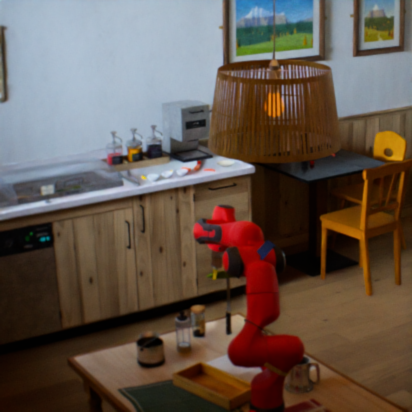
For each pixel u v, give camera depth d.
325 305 6.263
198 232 3.673
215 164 6.179
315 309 6.199
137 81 6.324
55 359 5.379
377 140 7.341
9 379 5.099
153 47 6.352
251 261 3.314
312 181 6.404
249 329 3.194
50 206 5.316
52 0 5.846
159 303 5.930
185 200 5.918
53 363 5.328
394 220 6.530
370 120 7.619
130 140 6.089
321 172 6.576
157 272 5.882
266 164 6.755
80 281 5.559
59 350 5.495
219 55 6.681
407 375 5.316
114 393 3.553
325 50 7.241
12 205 5.252
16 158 5.884
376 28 7.493
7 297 5.278
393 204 6.465
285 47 6.999
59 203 5.348
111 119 6.256
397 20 7.612
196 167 6.075
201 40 6.570
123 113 6.303
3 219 5.189
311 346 5.671
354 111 7.523
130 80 6.291
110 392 3.562
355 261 7.001
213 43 6.633
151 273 5.857
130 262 5.751
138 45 6.280
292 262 6.962
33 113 5.904
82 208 5.489
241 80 2.962
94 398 3.829
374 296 6.414
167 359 3.855
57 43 5.921
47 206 5.305
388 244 7.392
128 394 3.550
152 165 6.120
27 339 5.485
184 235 5.958
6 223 5.205
